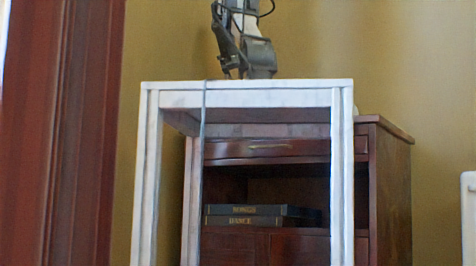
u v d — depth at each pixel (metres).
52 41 1.240
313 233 1.617
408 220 1.853
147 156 1.247
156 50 1.849
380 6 2.088
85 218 1.323
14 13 1.217
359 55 2.094
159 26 1.870
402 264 1.757
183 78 1.974
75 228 1.331
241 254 1.701
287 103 1.211
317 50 2.171
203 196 1.900
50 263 1.229
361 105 2.061
